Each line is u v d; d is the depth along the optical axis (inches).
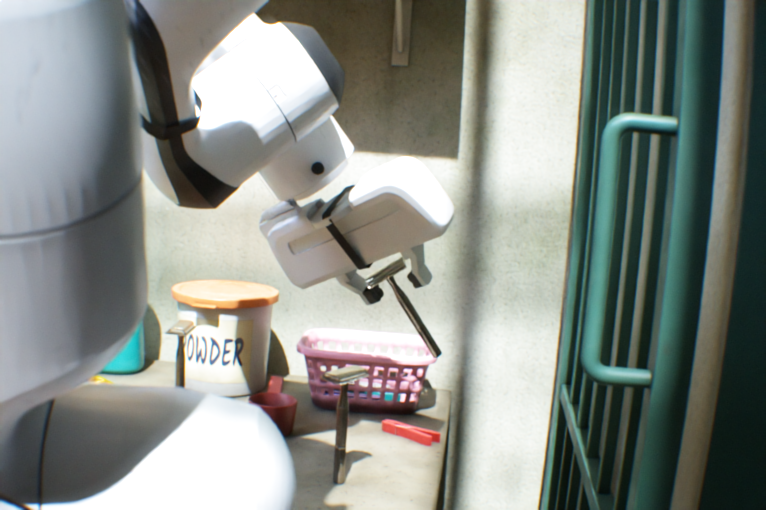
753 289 20.80
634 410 25.52
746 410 21.25
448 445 48.15
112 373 45.18
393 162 33.04
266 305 42.89
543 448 47.56
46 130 12.00
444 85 45.35
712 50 20.08
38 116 11.83
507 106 45.14
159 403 17.90
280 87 27.66
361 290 36.11
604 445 29.50
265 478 17.58
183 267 48.42
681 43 20.51
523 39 44.52
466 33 44.82
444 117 45.60
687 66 20.21
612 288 32.26
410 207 32.08
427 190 32.23
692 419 23.89
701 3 19.94
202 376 42.73
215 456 17.29
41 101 11.77
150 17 21.11
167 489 16.77
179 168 26.72
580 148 42.27
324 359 41.54
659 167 24.42
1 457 15.78
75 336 14.10
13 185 12.13
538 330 46.65
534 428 47.46
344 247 34.23
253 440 17.80
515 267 46.31
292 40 27.87
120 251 14.17
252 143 27.90
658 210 24.60
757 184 20.41
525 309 46.57
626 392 34.72
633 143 37.65
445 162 45.94
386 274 35.09
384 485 33.51
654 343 21.69
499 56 44.80
